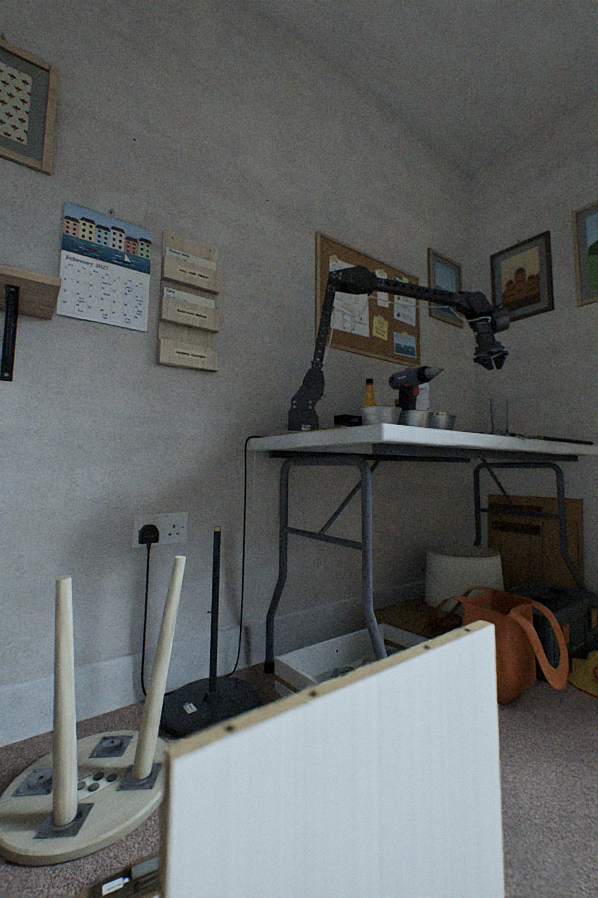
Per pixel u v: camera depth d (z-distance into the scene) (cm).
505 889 59.7
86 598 102.9
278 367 143.9
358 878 28.9
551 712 103.3
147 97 122.6
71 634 67.2
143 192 119.7
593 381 176.3
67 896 58.4
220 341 131.0
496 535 202.6
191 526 120.6
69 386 104.2
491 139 209.8
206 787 23.0
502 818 71.8
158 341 117.8
